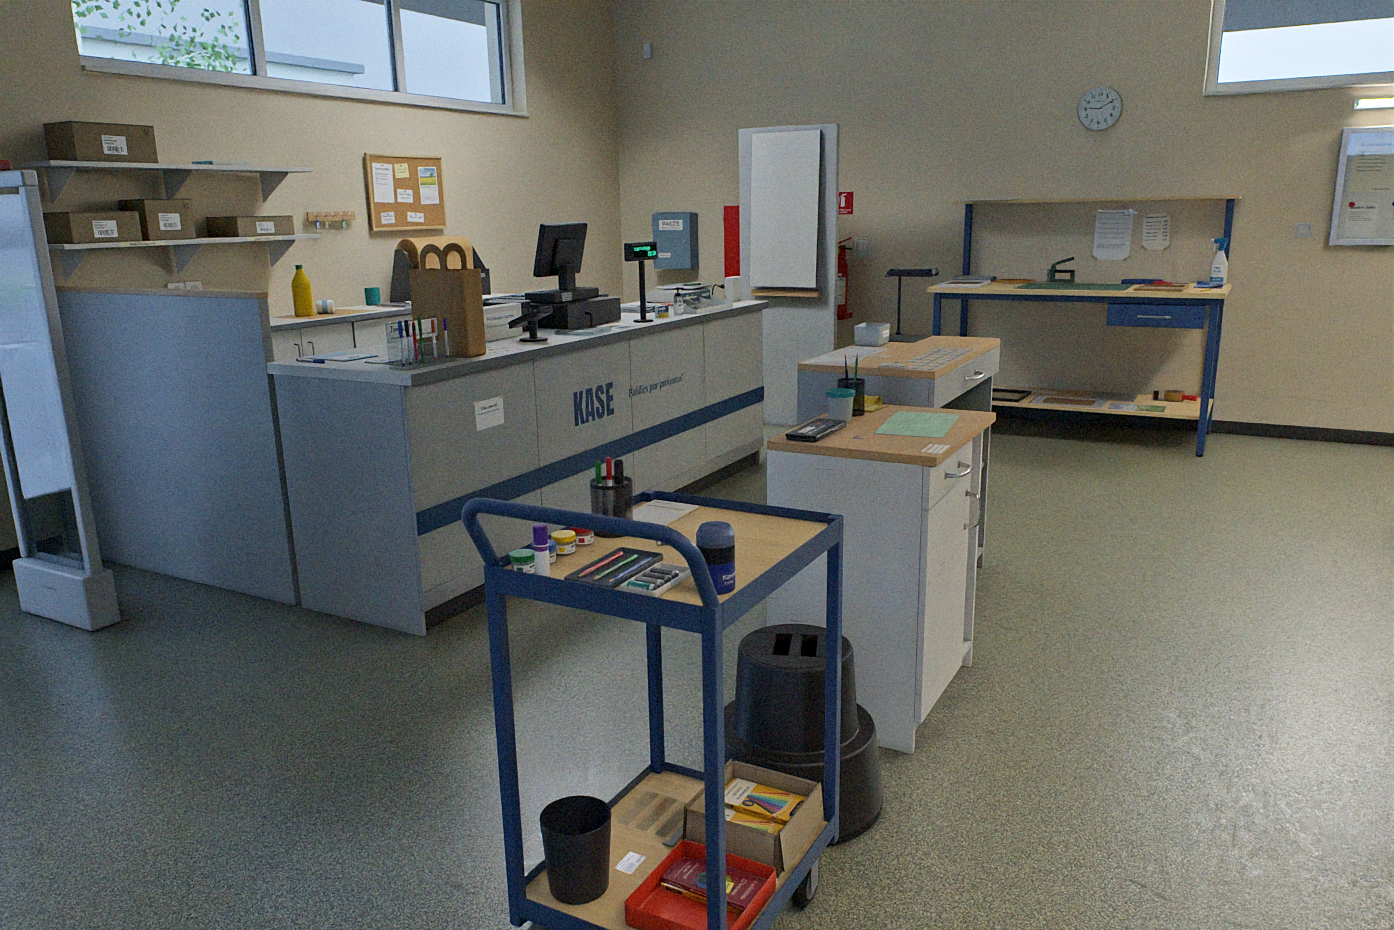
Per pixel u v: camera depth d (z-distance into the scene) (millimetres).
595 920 1824
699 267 7713
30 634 3573
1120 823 2364
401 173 5895
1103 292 5690
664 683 3107
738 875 1898
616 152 7805
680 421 4845
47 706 3041
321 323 5023
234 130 4966
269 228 4915
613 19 7597
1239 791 2482
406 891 2179
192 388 3792
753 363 5487
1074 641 3343
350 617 3649
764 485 5285
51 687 3165
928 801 2467
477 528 1663
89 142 4145
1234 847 2269
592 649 3358
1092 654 3245
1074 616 3544
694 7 7271
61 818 2470
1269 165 5815
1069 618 3528
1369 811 2391
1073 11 6120
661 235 7663
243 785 2597
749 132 6380
